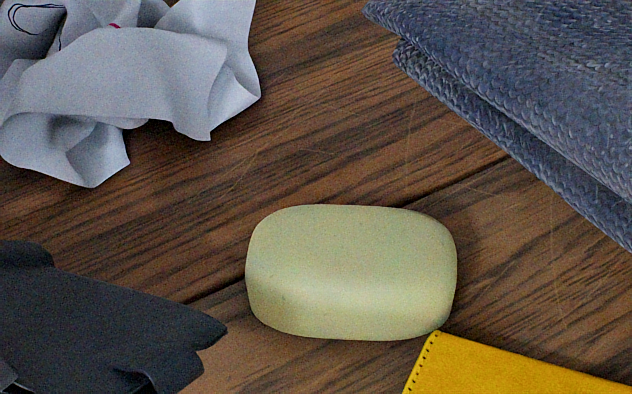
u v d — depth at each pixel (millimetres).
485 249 512
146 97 535
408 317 459
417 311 457
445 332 481
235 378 467
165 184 543
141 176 547
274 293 460
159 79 543
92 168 549
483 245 513
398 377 466
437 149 556
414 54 492
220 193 539
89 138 565
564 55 450
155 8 590
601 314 485
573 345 474
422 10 485
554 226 520
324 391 462
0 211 534
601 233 517
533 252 510
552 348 473
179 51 556
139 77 536
